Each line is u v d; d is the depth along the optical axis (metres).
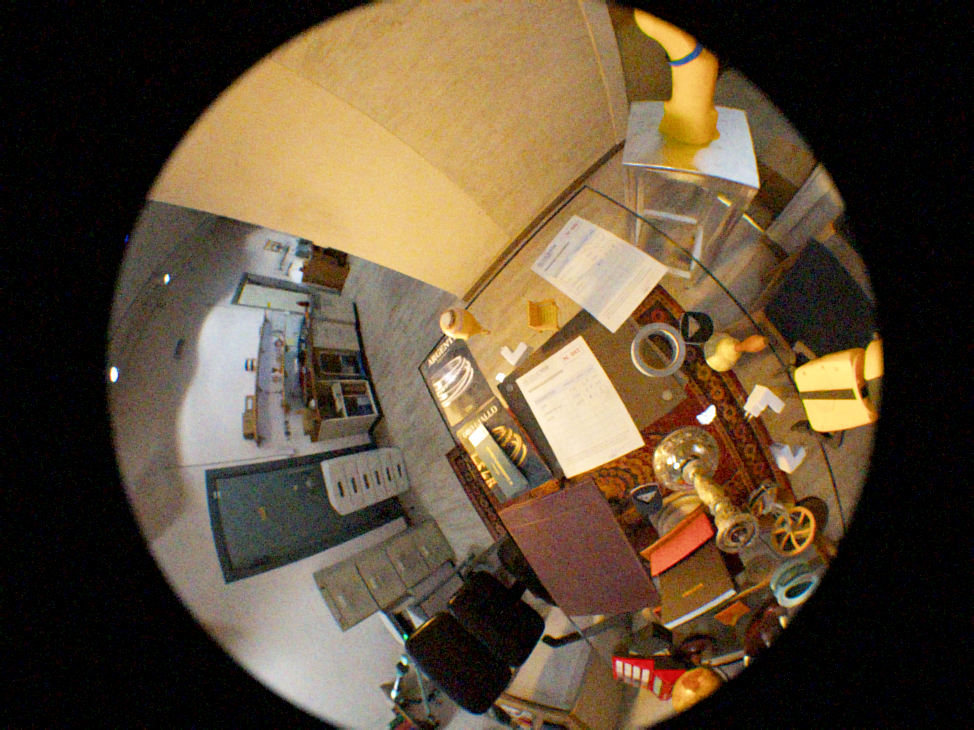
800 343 0.114
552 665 0.525
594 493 0.425
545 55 0.325
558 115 0.634
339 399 2.116
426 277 1.263
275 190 0.399
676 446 0.310
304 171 0.421
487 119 0.580
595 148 0.877
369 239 0.846
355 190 0.613
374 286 2.774
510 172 0.886
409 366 2.110
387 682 0.600
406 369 2.142
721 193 0.593
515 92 0.485
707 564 0.175
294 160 0.363
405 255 1.046
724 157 0.197
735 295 0.654
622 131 0.764
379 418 2.443
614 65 0.348
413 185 0.735
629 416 0.401
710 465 0.262
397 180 0.677
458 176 0.797
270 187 0.376
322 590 0.780
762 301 0.558
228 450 1.099
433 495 1.897
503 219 1.163
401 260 1.058
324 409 2.276
